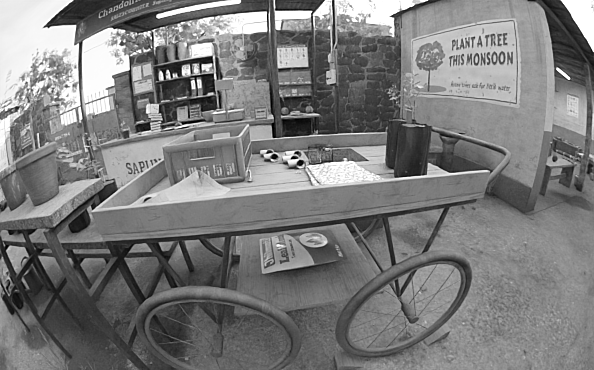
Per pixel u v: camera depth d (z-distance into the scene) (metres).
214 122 2.282
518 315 0.892
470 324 0.945
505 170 2.127
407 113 0.761
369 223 1.844
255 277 0.969
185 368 0.715
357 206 0.602
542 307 0.863
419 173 0.733
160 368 0.784
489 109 2.216
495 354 0.737
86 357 0.678
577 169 3.362
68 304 0.973
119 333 0.912
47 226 0.367
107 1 1.217
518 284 1.098
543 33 1.108
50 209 0.388
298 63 3.651
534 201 1.868
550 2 0.828
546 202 2.046
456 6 2.175
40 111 2.737
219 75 3.473
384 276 0.649
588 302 0.636
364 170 0.872
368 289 0.655
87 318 0.931
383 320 1.072
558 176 2.334
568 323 0.638
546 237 1.458
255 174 0.916
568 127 4.370
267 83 3.356
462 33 2.275
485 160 2.424
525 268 1.207
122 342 0.571
